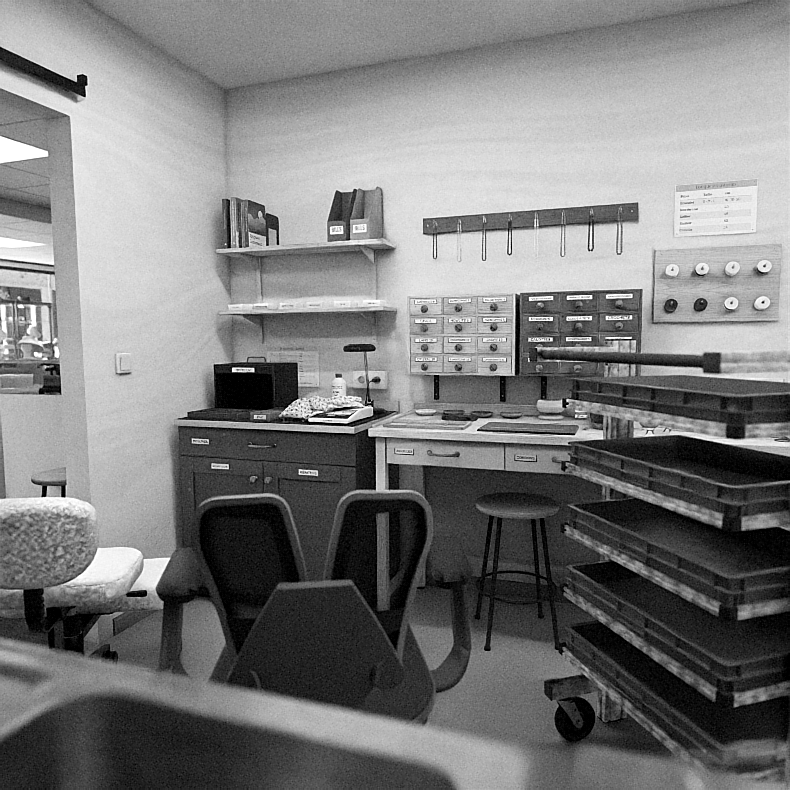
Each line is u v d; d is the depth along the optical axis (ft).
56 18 7.450
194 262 9.968
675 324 8.610
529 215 9.071
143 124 8.841
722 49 8.138
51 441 12.921
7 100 7.155
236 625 4.184
